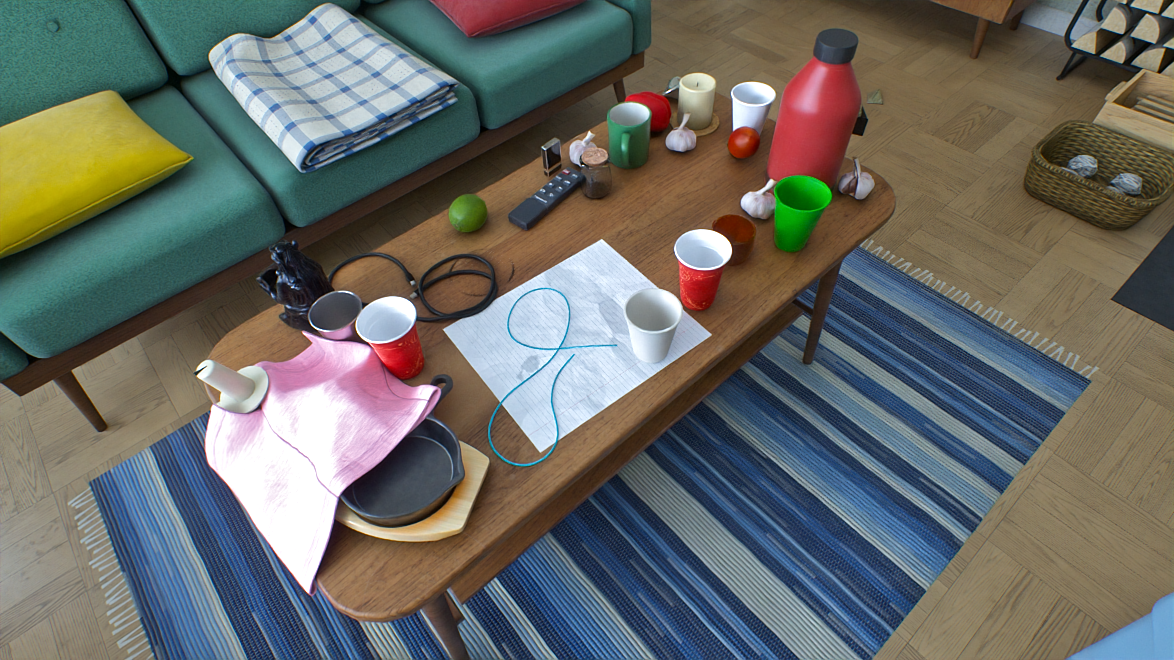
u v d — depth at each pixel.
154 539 1.311
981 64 2.270
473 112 1.599
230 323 1.679
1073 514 1.252
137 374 1.588
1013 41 2.355
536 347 0.943
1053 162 1.904
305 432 0.826
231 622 1.200
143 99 1.599
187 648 1.177
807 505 1.285
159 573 1.267
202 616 1.210
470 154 1.717
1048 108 2.087
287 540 0.780
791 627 1.145
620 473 1.349
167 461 1.424
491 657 1.139
